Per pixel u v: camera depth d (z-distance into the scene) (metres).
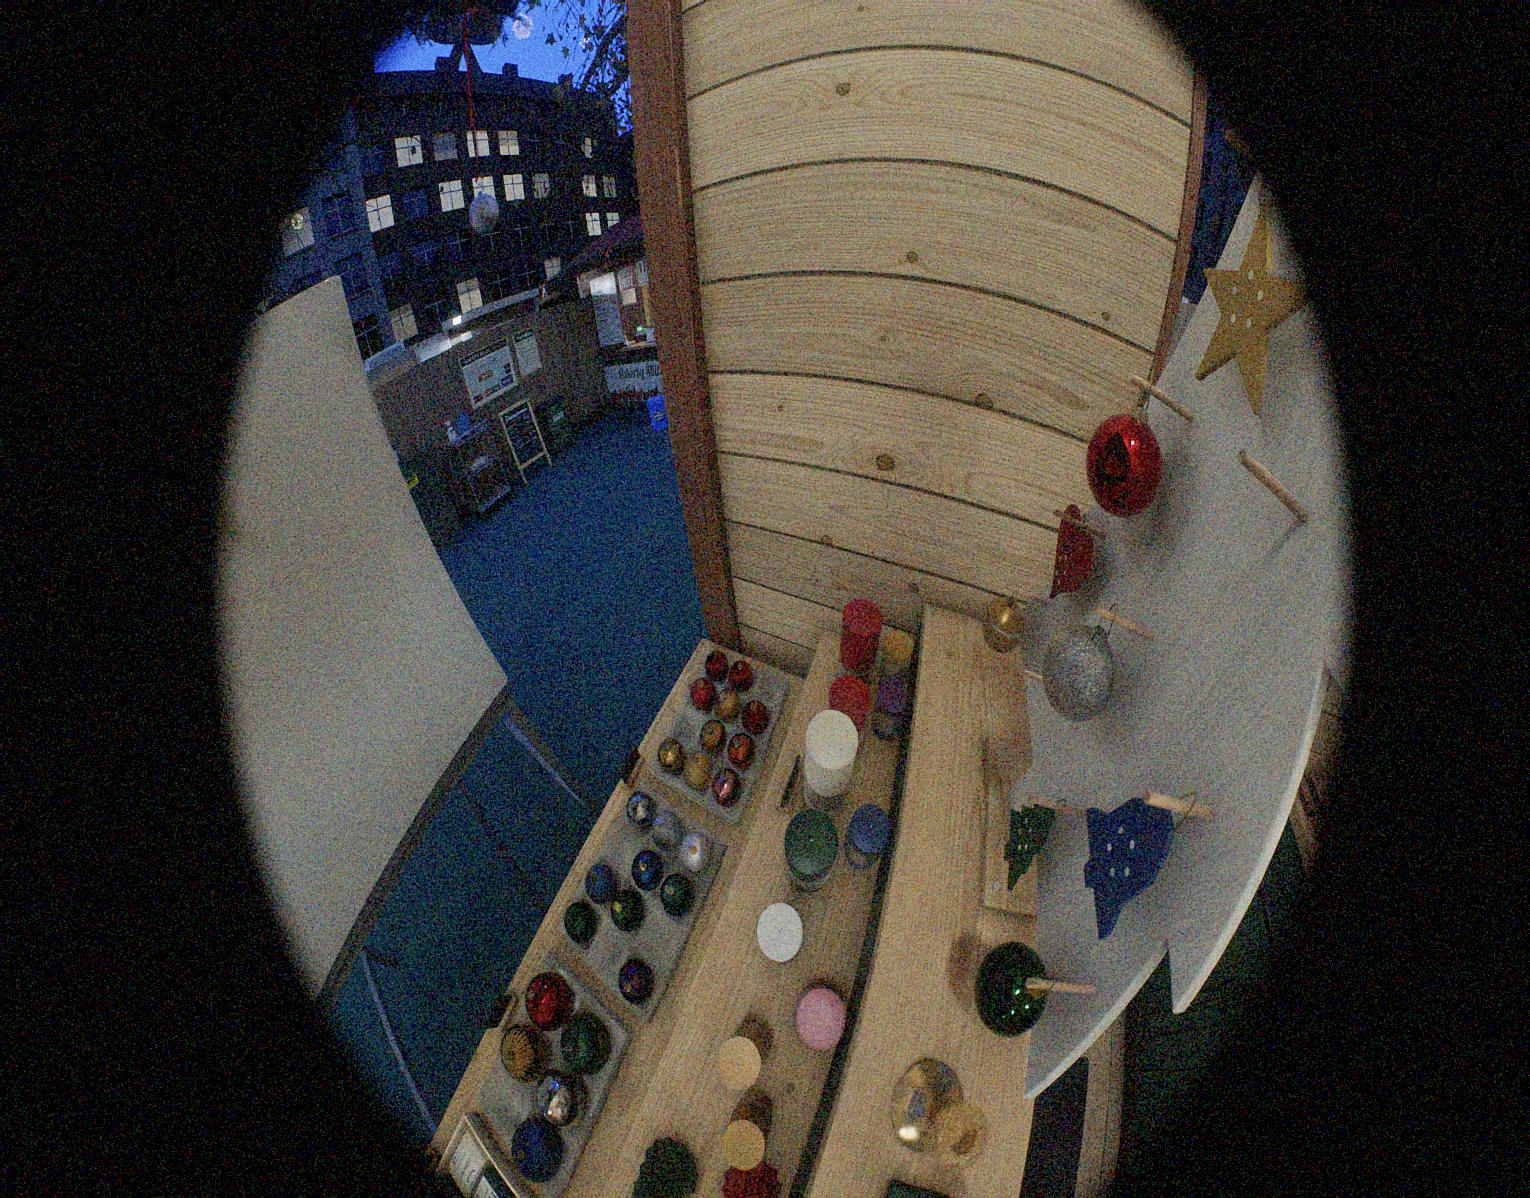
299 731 0.183
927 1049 0.189
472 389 3.124
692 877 0.482
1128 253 0.200
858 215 0.327
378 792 0.323
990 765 0.360
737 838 0.549
